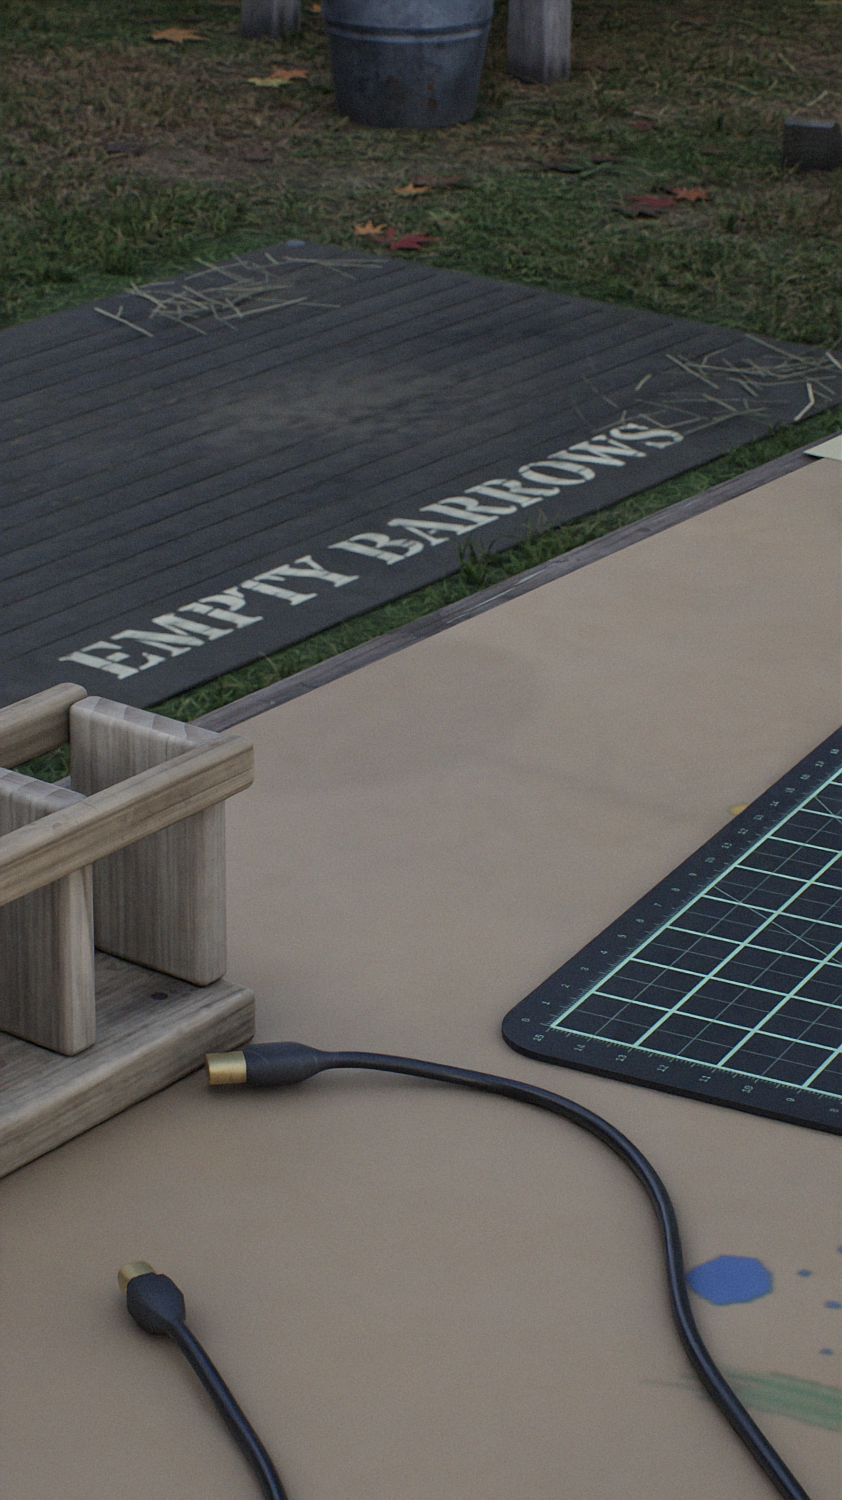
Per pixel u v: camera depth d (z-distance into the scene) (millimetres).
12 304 4485
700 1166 982
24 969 997
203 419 4074
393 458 3954
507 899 1136
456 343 4361
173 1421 864
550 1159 984
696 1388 881
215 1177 973
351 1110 1008
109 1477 842
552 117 5441
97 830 966
